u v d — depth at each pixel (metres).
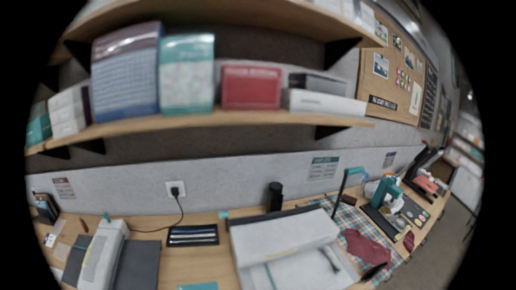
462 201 1.653
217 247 0.606
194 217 0.746
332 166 0.883
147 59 0.313
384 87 0.735
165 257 0.521
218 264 0.535
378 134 0.918
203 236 0.645
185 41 0.289
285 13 0.352
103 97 0.309
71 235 0.417
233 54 0.520
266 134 0.704
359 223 0.725
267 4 0.304
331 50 0.547
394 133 0.978
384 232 0.639
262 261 0.503
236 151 0.703
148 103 0.368
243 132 0.673
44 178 0.381
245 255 0.470
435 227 1.424
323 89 0.478
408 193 0.944
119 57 0.279
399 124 0.956
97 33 0.234
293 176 0.832
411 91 0.822
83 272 0.250
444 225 1.375
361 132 0.859
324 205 0.869
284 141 0.744
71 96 0.223
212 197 0.757
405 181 1.058
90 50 0.288
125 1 0.164
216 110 0.441
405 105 0.861
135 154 0.577
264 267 0.498
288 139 0.745
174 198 0.703
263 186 0.808
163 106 0.345
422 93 0.912
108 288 0.276
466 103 1.433
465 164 1.783
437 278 0.676
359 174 1.007
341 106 0.511
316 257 0.530
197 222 0.719
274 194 0.701
